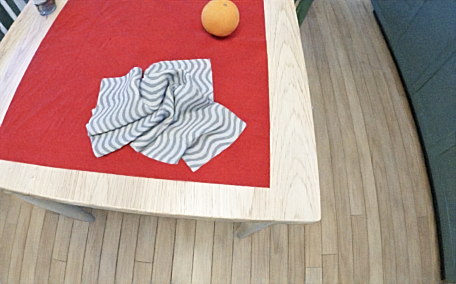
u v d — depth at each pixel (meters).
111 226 1.045
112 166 0.392
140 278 0.959
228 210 0.373
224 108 0.429
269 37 0.533
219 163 0.403
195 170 0.397
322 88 1.426
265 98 0.461
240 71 0.486
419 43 1.225
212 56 0.499
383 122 1.350
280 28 0.549
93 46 0.503
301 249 1.043
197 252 1.023
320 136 1.288
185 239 1.044
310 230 1.080
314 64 1.504
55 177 0.378
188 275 0.979
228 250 1.032
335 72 1.488
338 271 1.003
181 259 1.006
